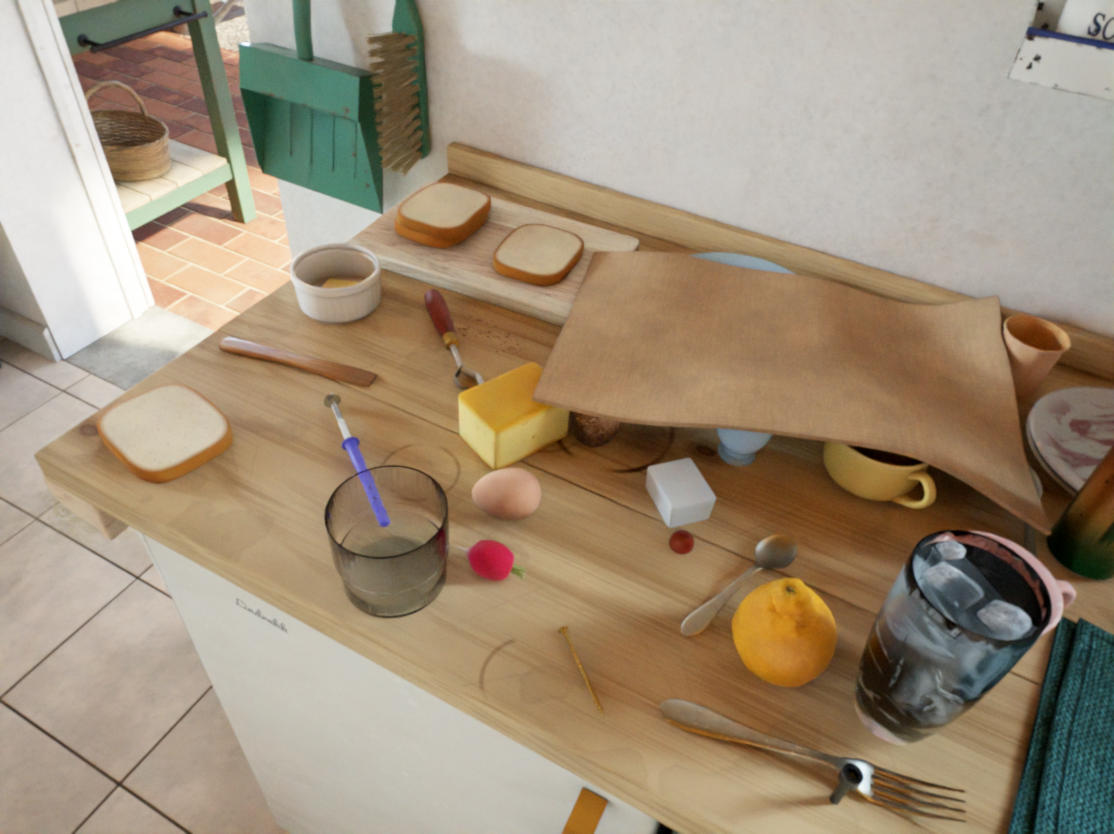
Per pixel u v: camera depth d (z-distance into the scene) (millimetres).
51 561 1642
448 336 810
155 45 3782
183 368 775
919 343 840
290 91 1097
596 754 521
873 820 500
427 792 804
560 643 579
